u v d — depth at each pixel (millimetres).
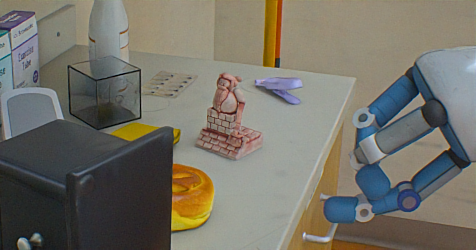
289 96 1323
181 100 1318
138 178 605
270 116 1257
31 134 665
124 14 1306
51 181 593
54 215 605
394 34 2322
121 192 592
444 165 603
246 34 2482
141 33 1953
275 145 1160
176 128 1216
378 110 618
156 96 1334
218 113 1133
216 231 944
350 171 2507
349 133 2468
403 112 2387
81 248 569
